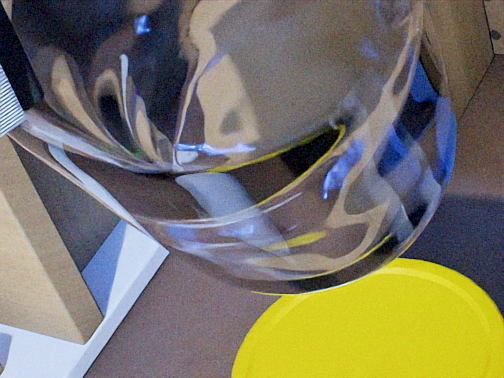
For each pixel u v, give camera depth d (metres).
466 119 0.654
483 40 0.666
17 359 0.598
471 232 0.593
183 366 0.582
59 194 0.608
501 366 0.432
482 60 0.669
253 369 0.465
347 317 0.471
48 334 0.600
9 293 0.589
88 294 0.588
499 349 0.438
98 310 0.596
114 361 0.597
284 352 0.467
